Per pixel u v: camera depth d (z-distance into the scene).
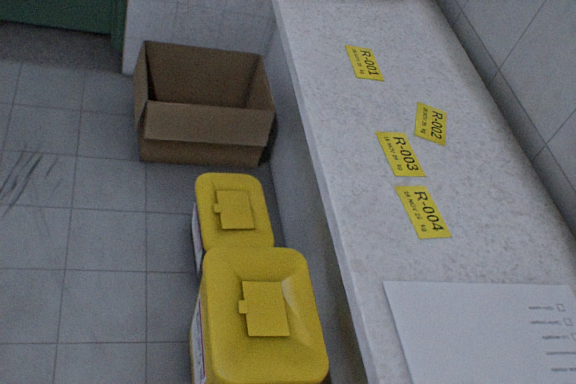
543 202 0.668
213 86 1.913
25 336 1.305
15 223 1.490
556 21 0.707
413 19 0.883
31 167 1.621
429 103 0.742
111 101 1.880
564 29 0.694
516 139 0.740
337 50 0.768
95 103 1.855
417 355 0.480
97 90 1.897
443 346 0.493
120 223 1.575
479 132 0.728
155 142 1.688
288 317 1.139
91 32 2.089
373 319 0.498
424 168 0.652
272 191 1.803
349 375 1.210
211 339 1.067
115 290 1.439
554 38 0.709
